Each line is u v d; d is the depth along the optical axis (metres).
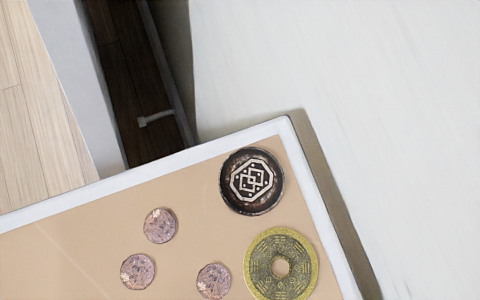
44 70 1.296
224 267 0.374
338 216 0.433
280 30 0.439
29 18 1.340
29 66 1.299
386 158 0.324
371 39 0.300
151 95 1.284
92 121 0.779
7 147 1.232
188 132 1.157
